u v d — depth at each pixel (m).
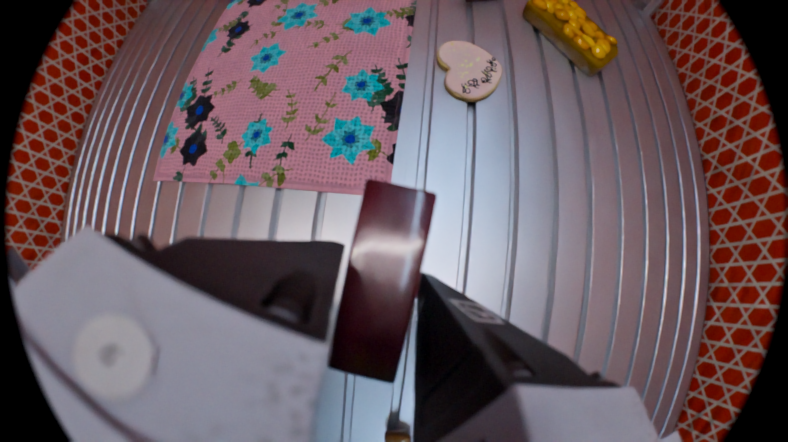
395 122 0.297
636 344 0.257
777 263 0.114
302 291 0.052
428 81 0.320
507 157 0.292
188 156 0.302
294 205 0.291
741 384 0.126
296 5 0.332
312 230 0.288
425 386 0.064
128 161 0.312
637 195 0.281
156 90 0.333
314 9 0.328
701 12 0.182
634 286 0.266
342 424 0.259
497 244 0.280
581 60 0.292
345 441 0.265
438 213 0.286
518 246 0.279
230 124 0.305
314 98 0.305
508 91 0.316
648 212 0.278
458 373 0.055
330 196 0.291
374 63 0.309
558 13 0.281
